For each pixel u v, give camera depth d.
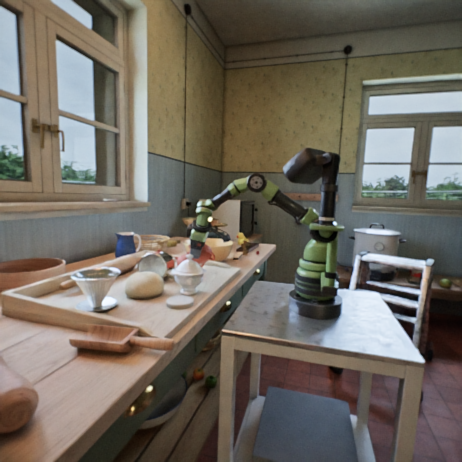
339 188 2.874
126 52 1.790
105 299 0.820
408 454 0.704
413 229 2.727
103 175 1.967
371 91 2.818
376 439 1.359
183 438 1.128
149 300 0.848
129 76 1.828
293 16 2.504
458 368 1.969
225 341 0.794
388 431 1.409
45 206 1.168
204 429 1.175
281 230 3.086
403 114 2.763
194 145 2.506
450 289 2.251
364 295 1.125
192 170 2.503
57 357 0.577
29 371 0.530
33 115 1.255
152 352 0.608
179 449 1.079
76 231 1.360
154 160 1.937
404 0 2.255
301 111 2.895
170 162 2.139
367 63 2.683
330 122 2.830
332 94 2.797
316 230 0.582
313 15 2.480
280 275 3.144
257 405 1.253
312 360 0.740
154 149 1.928
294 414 1.076
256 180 0.920
